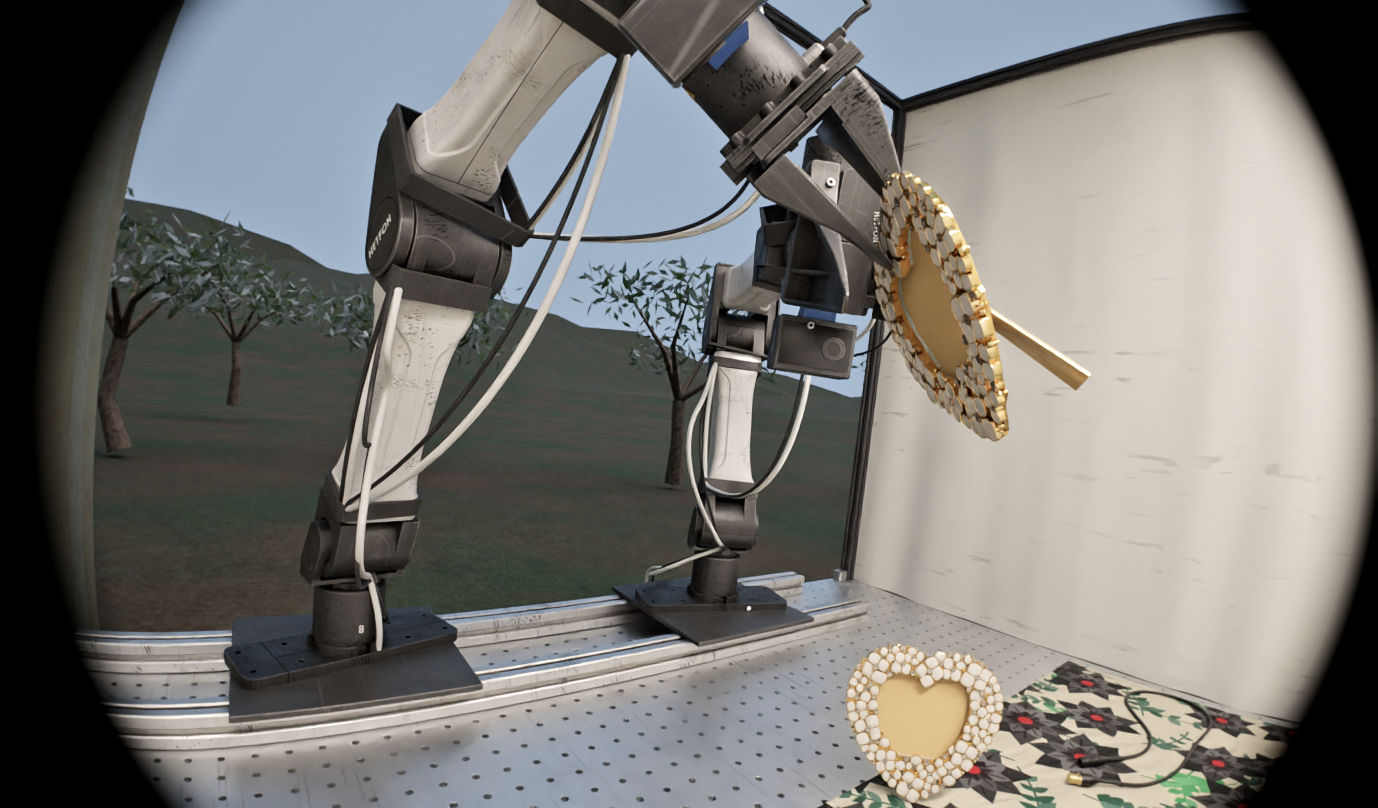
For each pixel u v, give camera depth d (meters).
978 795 0.456
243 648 0.453
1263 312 0.650
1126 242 0.787
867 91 0.260
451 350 0.452
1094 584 0.786
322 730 0.424
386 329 0.381
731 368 0.785
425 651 0.534
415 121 0.413
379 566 0.485
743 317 0.811
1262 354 0.650
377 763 0.409
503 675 0.524
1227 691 0.633
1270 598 0.611
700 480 0.735
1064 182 0.863
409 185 0.384
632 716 0.538
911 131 1.091
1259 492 0.640
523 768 0.437
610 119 0.356
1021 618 0.859
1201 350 0.706
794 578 0.964
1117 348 0.790
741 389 0.780
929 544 0.991
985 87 0.964
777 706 0.590
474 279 0.434
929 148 1.056
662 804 0.417
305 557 0.475
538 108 0.389
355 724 0.440
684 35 0.211
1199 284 0.712
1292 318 0.620
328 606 0.476
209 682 0.459
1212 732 0.562
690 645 0.656
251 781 0.353
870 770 0.487
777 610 0.779
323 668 0.457
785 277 0.418
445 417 0.382
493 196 0.461
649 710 0.553
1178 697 0.651
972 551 0.935
